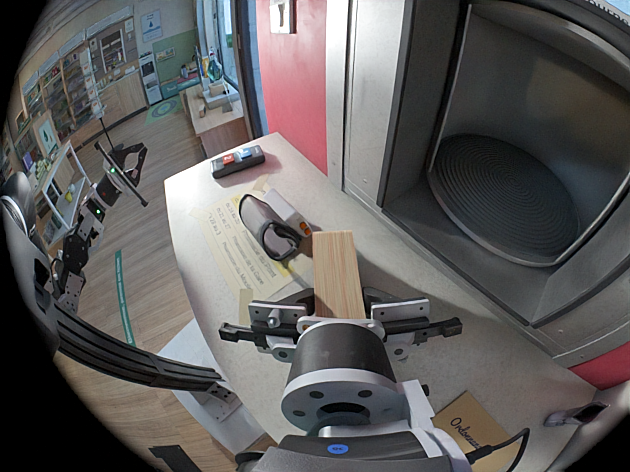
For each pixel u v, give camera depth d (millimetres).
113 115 2425
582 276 141
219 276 252
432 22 181
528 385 137
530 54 350
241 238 305
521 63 372
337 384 62
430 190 361
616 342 70
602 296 101
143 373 141
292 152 478
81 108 1749
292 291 254
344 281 205
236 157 422
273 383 160
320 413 62
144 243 1124
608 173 235
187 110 2862
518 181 372
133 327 641
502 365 172
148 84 3040
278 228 249
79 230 156
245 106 1501
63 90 1143
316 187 402
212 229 308
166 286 947
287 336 122
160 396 386
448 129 465
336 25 233
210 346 175
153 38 2590
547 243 260
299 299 173
